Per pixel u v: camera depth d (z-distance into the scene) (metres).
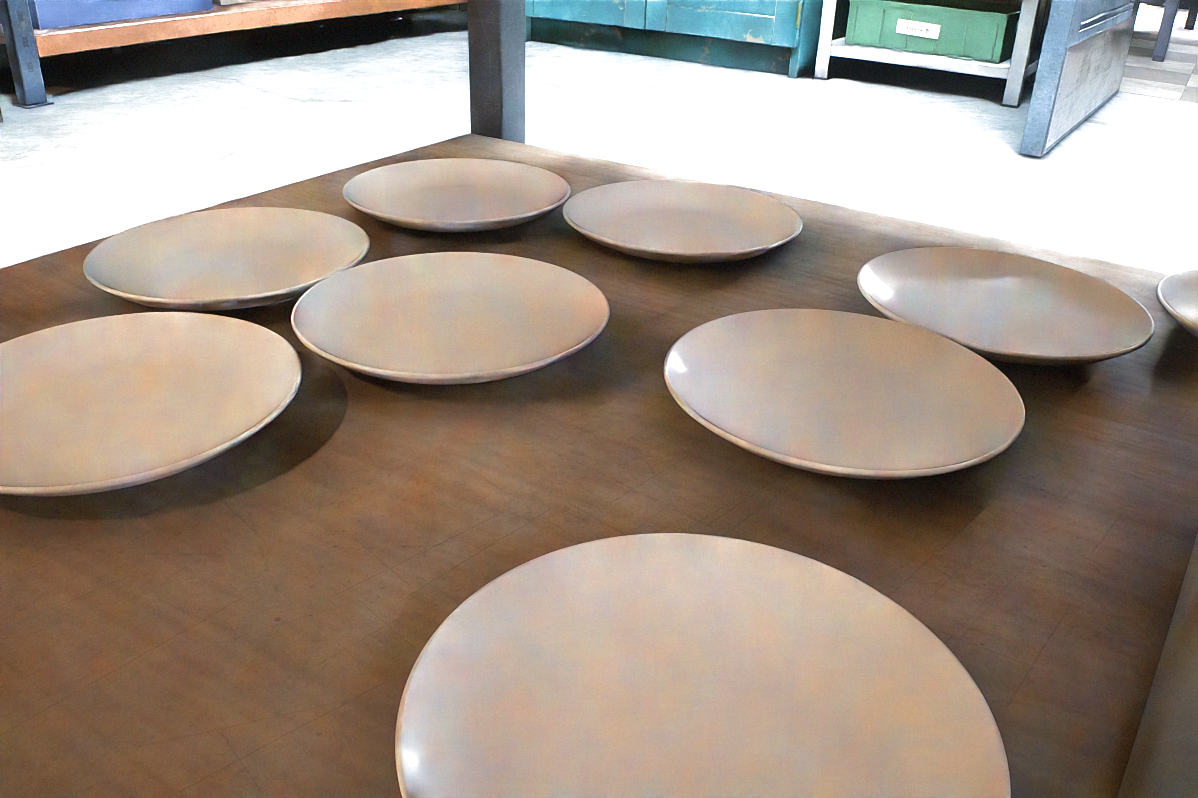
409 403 0.454
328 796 0.258
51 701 0.282
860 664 0.297
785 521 0.380
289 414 0.441
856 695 0.288
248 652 0.305
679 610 0.319
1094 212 1.526
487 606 0.304
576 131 1.875
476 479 0.399
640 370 0.493
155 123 1.842
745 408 0.446
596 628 0.310
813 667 0.298
